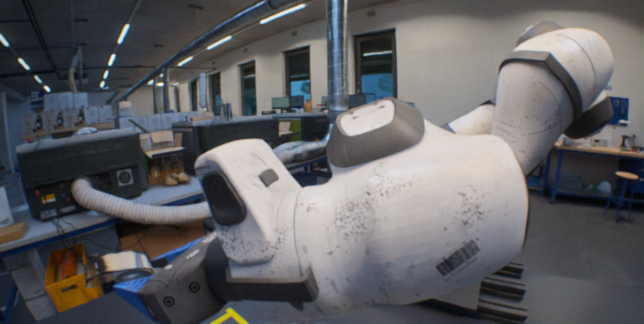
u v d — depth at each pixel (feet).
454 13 12.143
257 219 0.396
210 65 28.557
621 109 7.444
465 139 0.431
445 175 0.357
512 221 0.306
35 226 2.272
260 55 22.447
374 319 1.678
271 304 0.389
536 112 0.650
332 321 1.679
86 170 3.296
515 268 1.869
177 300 0.422
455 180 0.345
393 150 0.476
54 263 2.985
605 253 4.702
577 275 4.328
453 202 0.329
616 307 1.063
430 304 1.771
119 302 1.554
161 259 0.746
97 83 28.736
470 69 12.374
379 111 0.593
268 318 0.417
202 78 6.360
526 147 0.700
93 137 3.380
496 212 0.309
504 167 0.334
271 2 9.082
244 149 0.482
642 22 5.586
